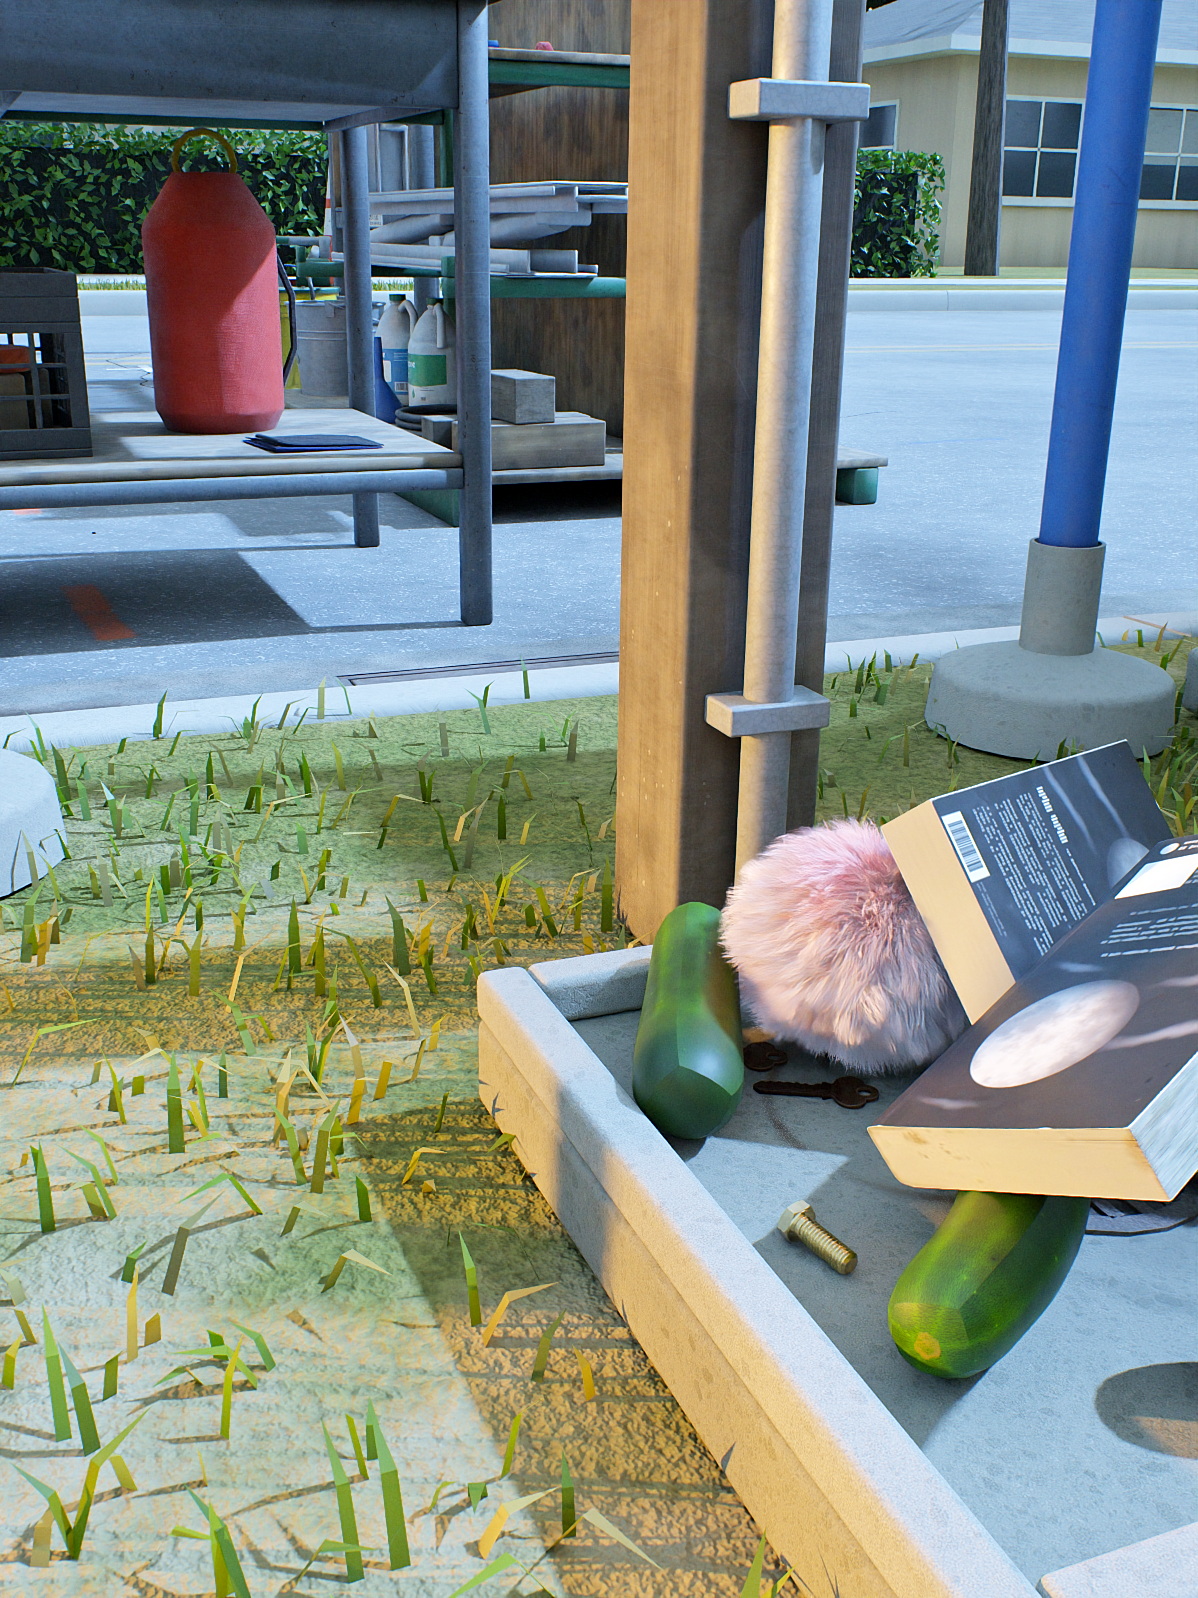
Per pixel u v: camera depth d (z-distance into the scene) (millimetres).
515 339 4257
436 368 4061
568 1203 662
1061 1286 552
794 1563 495
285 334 4888
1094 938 626
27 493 2062
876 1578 448
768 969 684
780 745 851
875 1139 588
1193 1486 480
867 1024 684
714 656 852
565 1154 658
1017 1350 538
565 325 3914
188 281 2365
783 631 829
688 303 790
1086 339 1258
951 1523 433
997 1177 542
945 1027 693
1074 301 1257
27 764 1082
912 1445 462
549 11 3780
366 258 2752
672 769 873
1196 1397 517
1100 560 1318
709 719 855
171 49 1962
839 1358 497
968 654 1382
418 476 2249
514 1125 721
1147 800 788
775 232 766
